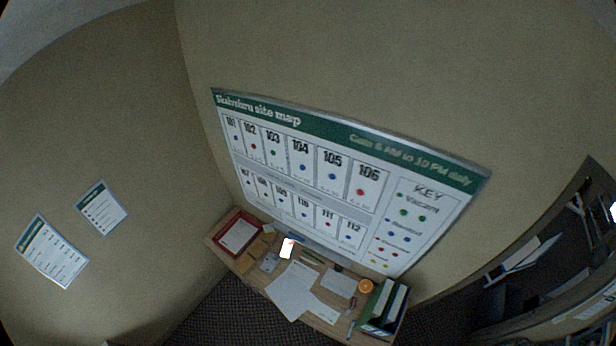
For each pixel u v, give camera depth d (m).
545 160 0.305
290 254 1.386
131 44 0.597
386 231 0.817
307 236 1.268
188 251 1.408
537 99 0.261
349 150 0.673
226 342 1.399
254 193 1.312
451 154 0.485
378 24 0.397
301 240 1.262
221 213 1.648
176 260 1.308
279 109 0.733
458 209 0.553
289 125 0.756
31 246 0.262
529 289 1.386
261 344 1.426
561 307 0.369
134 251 0.947
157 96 0.849
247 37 0.614
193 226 1.395
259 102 0.767
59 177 0.453
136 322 0.963
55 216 0.437
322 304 1.115
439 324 1.453
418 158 0.545
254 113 0.824
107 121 0.643
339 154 0.708
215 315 1.596
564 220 1.984
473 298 1.575
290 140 0.804
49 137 0.369
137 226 0.948
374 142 0.600
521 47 0.229
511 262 1.420
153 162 0.961
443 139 0.480
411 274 0.936
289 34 0.535
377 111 0.548
